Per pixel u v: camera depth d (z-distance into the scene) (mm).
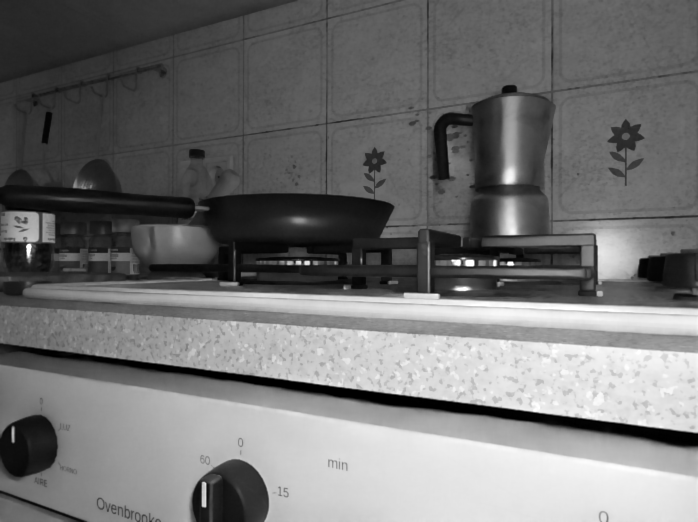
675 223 695
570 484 212
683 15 692
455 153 835
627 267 721
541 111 585
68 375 364
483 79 815
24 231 491
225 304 344
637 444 228
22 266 495
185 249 704
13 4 995
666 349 193
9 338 382
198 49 1093
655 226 706
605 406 199
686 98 690
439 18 849
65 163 1297
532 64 781
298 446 273
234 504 268
